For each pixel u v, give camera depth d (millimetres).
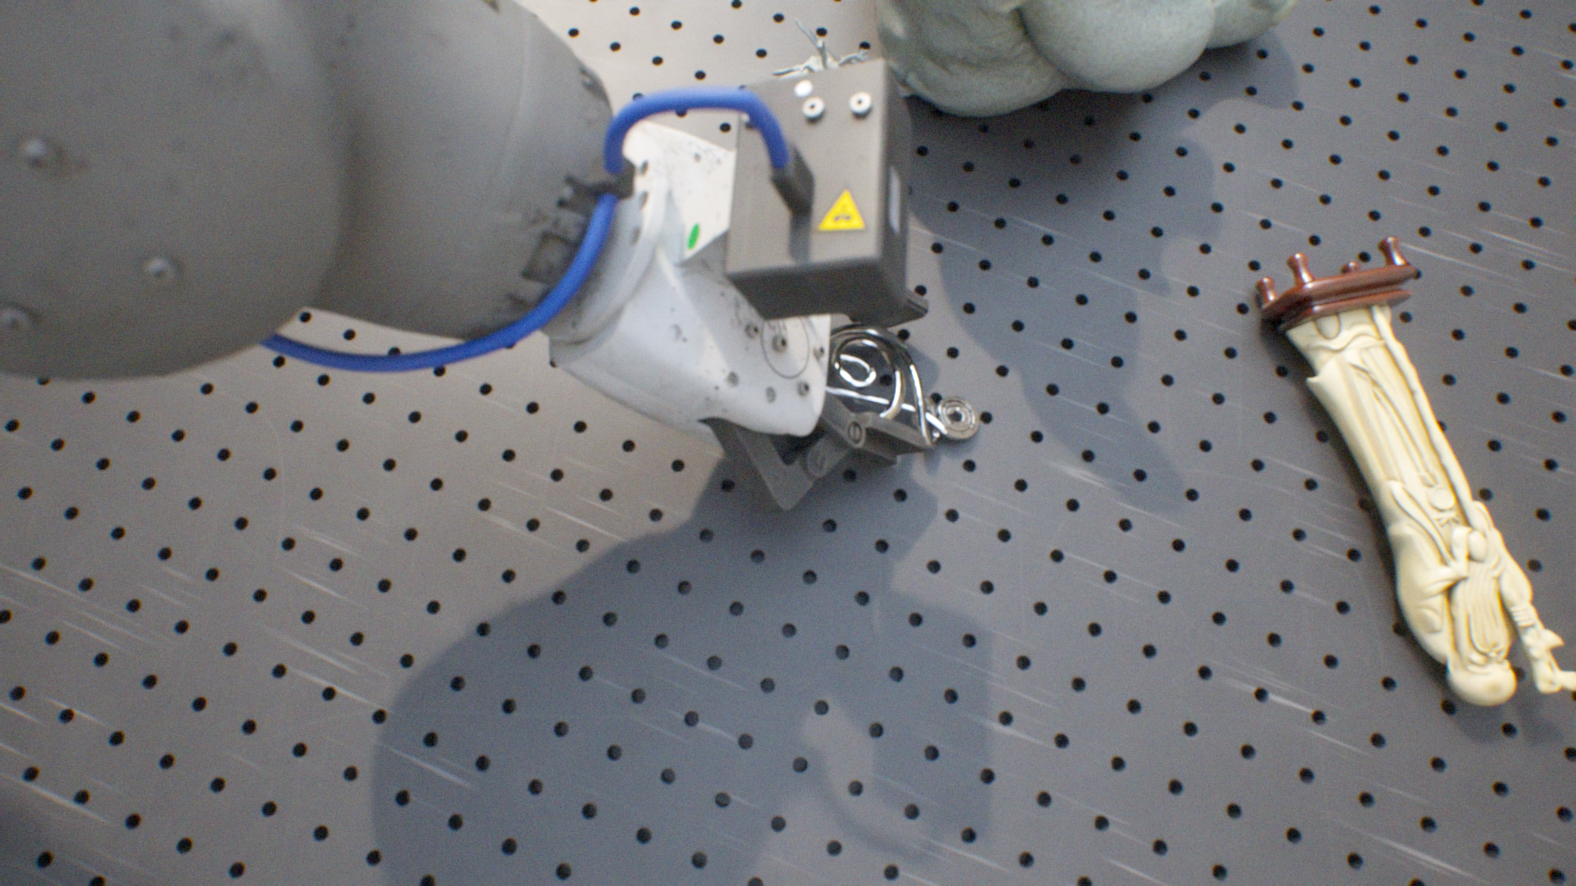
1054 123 467
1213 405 422
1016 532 405
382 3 199
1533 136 464
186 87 150
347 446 426
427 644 391
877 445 379
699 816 371
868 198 243
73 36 137
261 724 382
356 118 195
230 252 172
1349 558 409
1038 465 414
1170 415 421
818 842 368
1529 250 445
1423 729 380
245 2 158
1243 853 366
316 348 266
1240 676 386
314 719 382
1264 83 474
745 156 263
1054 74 429
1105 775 375
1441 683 385
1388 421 394
